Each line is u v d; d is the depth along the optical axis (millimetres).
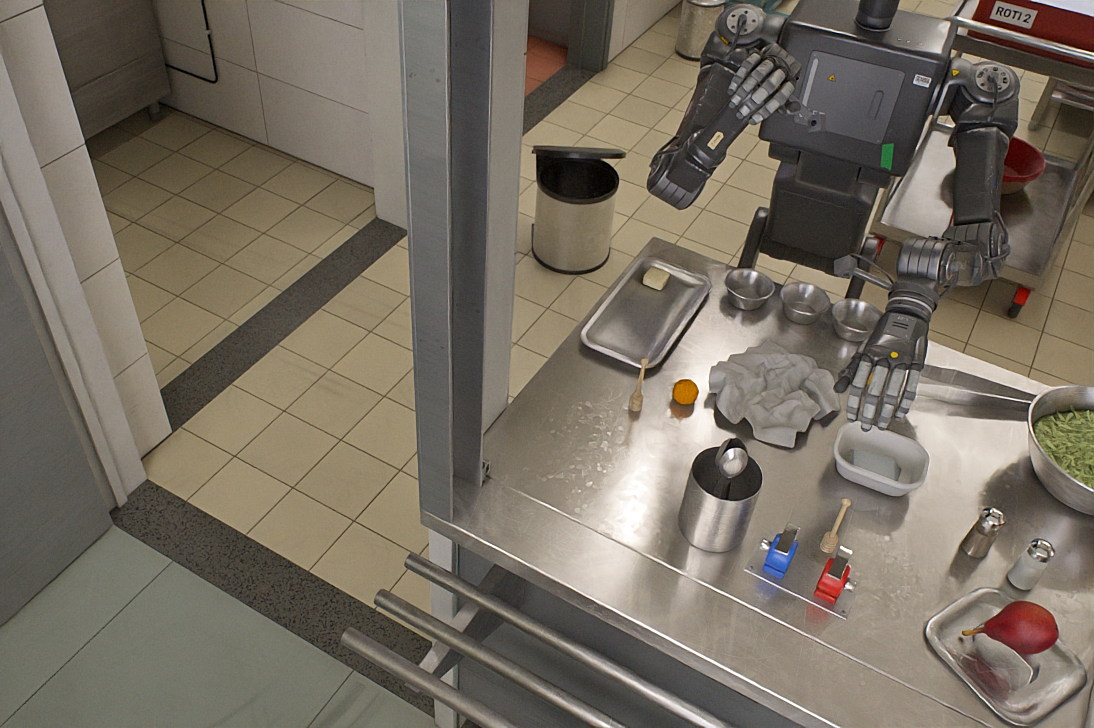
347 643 1383
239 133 3788
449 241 1078
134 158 3648
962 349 3127
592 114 4047
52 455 2196
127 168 3600
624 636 1570
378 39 2978
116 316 2349
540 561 1393
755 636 1325
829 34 1708
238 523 2507
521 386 2908
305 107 3513
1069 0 695
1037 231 3317
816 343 1753
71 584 2357
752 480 1406
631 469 1523
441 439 1311
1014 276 3147
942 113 1763
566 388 1641
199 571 2401
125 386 2471
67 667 2206
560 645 1395
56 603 2318
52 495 2244
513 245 1378
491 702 1971
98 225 2192
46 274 2044
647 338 1735
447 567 1702
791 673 1289
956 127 1687
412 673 1349
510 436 1558
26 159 1894
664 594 1365
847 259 1389
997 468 1563
